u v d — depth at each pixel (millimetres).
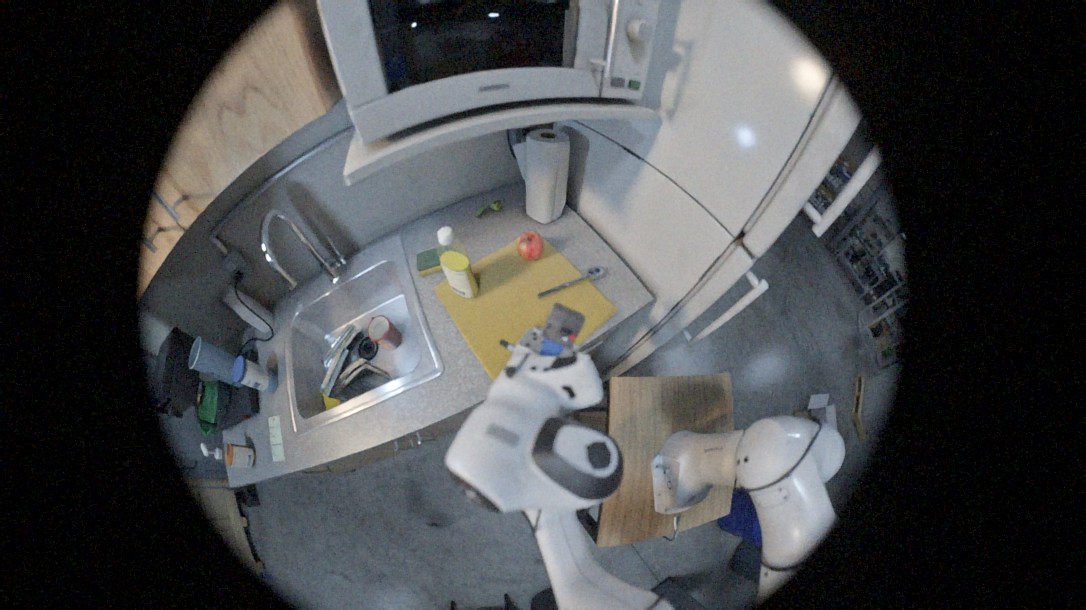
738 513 636
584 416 1261
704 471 282
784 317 1524
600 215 700
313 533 667
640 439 459
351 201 568
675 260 508
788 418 146
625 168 514
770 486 109
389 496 961
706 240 400
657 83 293
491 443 188
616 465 186
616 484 177
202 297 317
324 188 478
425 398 476
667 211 466
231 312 452
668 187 429
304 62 106
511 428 204
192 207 97
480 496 156
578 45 191
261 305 515
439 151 612
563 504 168
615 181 570
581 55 206
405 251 688
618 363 999
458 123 233
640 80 264
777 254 1999
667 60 238
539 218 724
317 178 442
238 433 325
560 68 218
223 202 256
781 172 194
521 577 723
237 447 256
